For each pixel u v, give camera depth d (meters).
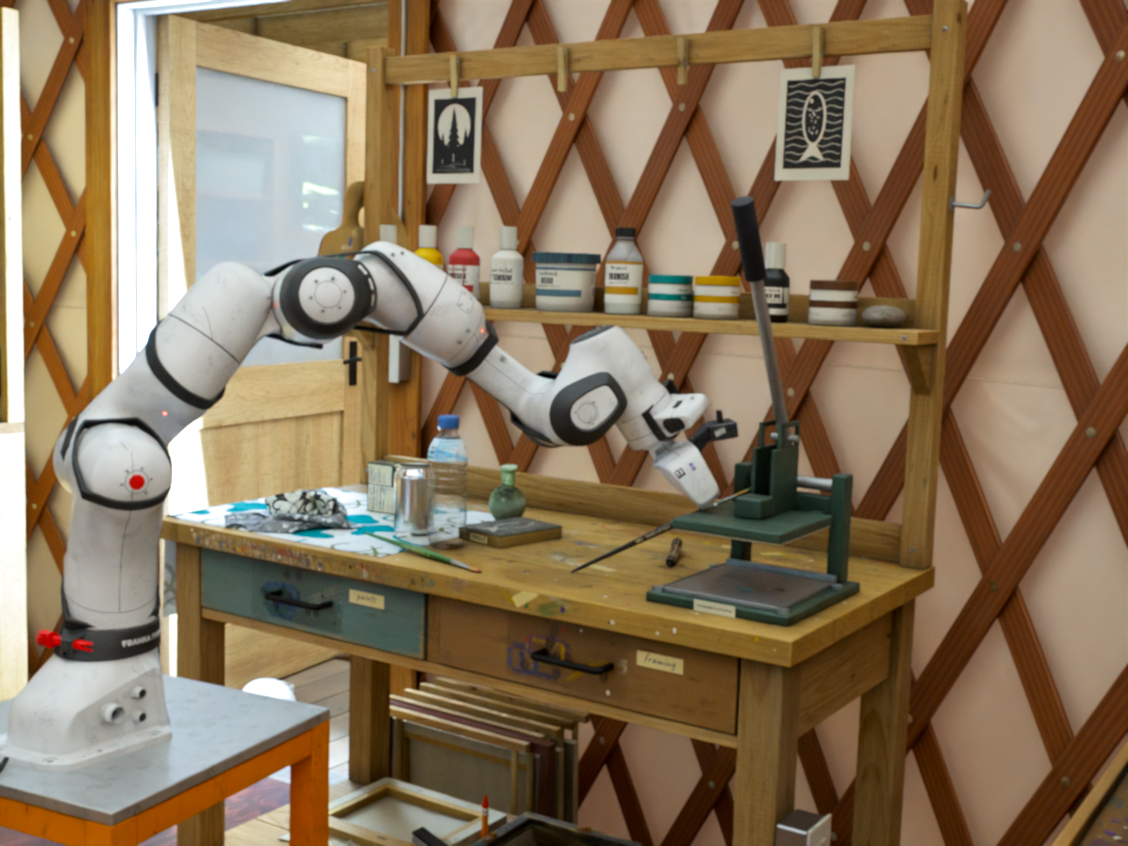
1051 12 2.001
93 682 1.592
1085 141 1.916
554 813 2.737
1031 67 2.035
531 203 2.877
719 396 2.589
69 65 3.666
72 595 1.622
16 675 3.542
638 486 2.761
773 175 2.414
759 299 1.775
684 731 1.762
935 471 2.059
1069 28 1.978
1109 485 1.914
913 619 2.084
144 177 3.641
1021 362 2.069
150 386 1.631
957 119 1.998
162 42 3.643
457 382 3.061
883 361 2.292
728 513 1.846
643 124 2.701
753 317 2.212
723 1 2.483
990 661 2.135
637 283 2.238
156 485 1.558
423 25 2.997
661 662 1.767
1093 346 1.963
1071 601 2.007
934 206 2.004
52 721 1.557
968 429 2.152
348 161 4.379
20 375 3.473
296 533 2.176
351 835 2.407
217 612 2.248
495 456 3.052
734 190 2.539
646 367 1.872
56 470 1.665
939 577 2.211
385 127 2.601
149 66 3.638
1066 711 2.020
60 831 1.464
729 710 1.717
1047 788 2.009
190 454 3.833
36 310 3.789
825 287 2.028
